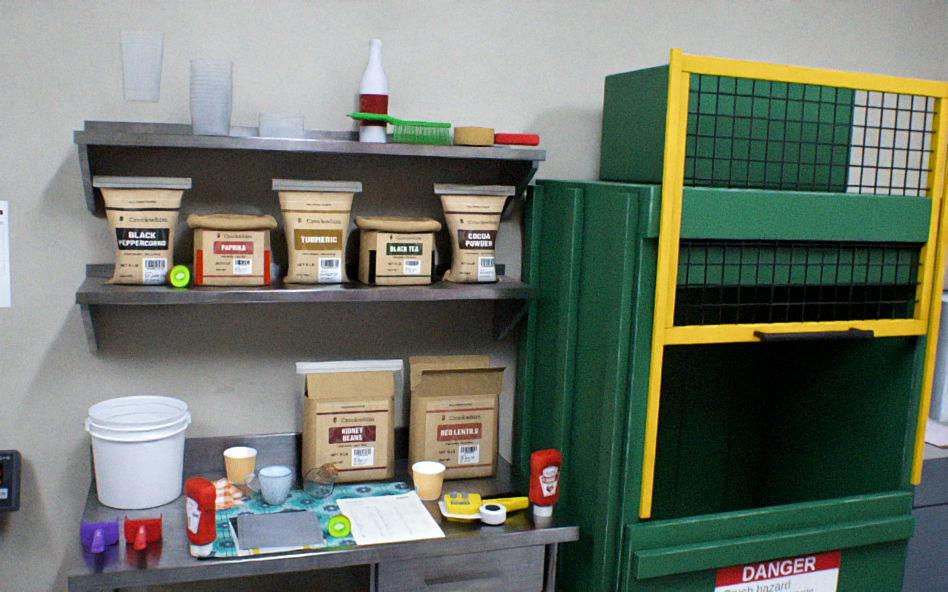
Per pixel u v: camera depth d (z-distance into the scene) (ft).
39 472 7.556
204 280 7.130
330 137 7.942
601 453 6.940
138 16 7.316
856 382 8.268
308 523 6.876
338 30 7.873
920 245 7.342
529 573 7.036
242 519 6.891
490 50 8.357
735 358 9.336
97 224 7.440
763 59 9.355
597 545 7.003
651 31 8.878
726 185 7.397
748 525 7.109
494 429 8.100
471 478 8.091
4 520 7.512
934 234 7.332
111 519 6.797
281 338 8.092
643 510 6.691
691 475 9.363
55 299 7.411
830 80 6.766
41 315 7.391
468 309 8.649
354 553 6.483
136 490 6.982
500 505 7.181
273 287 7.256
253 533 6.640
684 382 9.166
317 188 7.538
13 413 7.422
